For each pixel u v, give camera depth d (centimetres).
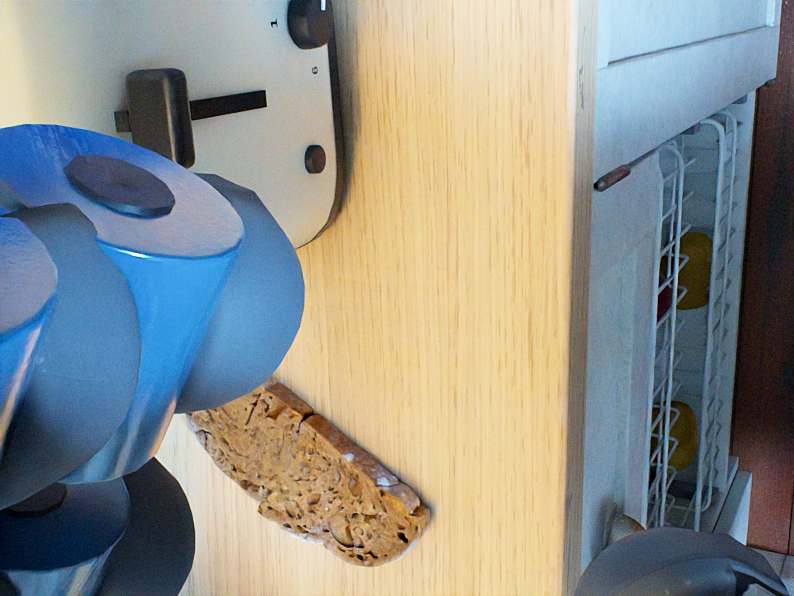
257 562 60.2
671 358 89.4
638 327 66.0
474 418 51.1
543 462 50.0
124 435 8.2
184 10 38.7
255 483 56.9
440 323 50.6
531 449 50.1
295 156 45.8
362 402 53.9
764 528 140.5
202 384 8.7
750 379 136.1
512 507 51.4
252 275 8.6
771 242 130.4
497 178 47.2
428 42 47.0
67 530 9.1
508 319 48.8
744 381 136.5
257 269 8.7
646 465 84.4
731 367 124.8
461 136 47.5
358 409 54.1
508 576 52.6
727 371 125.2
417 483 53.6
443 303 50.2
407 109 48.4
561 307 47.5
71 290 6.8
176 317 7.8
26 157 7.8
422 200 49.3
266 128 43.7
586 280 49.5
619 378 65.9
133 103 35.0
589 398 56.8
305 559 58.5
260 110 43.2
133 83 34.8
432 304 50.5
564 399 48.7
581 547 58.7
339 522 55.2
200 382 8.6
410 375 52.1
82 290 6.9
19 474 6.8
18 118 33.9
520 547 51.8
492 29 45.5
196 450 60.1
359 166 50.3
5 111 34.1
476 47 46.1
